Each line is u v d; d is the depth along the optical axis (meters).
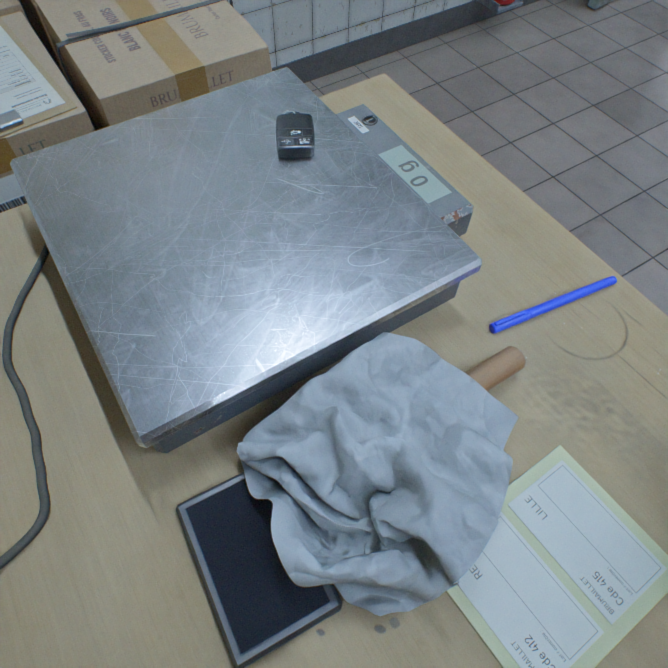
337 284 0.436
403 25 2.100
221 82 0.850
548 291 0.530
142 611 0.373
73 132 0.797
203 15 0.893
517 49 2.193
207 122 0.548
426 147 0.647
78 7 0.901
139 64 0.813
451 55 2.162
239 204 0.485
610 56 2.174
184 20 0.884
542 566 0.389
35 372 0.474
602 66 2.134
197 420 0.383
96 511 0.409
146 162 0.514
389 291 0.433
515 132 1.901
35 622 0.368
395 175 0.509
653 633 0.369
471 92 2.028
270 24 1.801
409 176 0.544
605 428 0.452
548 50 2.192
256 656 0.350
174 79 0.804
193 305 0.423
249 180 0.502
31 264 0.540
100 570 0.387
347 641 0.364
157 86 0.797
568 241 0.567
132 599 0.377
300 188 0.497
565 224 1.658
